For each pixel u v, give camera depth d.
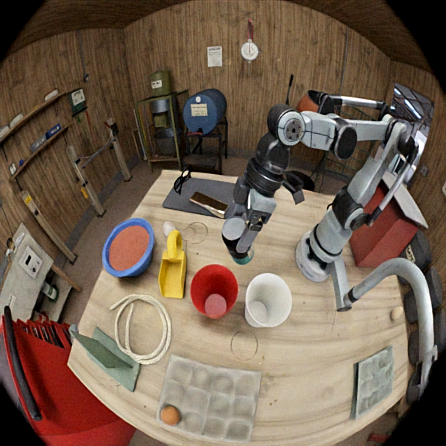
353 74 1.013
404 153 0.108
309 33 0.933
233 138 2.367
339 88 1.276
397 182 0.145
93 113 1.415
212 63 1.610
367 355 0.194
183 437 0.153
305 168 2.345
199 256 0.450
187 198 0.607
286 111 0.133
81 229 1.600
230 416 0.177
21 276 0.425
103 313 0.327
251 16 1.019
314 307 0.329
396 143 0.117
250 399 0.201
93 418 0.173
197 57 1.573
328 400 0.163
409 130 3.346
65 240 1.324
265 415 0.183
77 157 1.230
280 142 0.159
